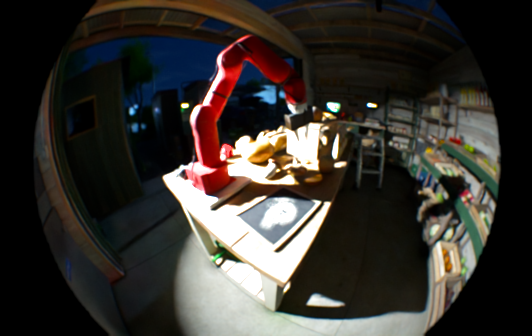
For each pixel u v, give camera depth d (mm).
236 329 405
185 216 1381
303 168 574
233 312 523
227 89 479
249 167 662
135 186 1562
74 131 846
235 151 915
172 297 522
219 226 319
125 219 1125
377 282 557
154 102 3657
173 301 494
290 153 805
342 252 917
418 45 759
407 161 2077
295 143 764
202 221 333
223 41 1914
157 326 241
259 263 227
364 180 1984
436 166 725
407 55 1280
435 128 1268
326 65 2598
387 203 1370
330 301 550
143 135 6704
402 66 1519
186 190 448
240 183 490
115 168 1254
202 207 387
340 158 738
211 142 417
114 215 1119
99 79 701
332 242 1036
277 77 390
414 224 910
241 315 507
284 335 368
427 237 580
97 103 810
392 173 2103
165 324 289
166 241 1008
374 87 2034
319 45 2367
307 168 630
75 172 628
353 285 614
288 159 745
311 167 639
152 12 656
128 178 1453
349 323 346
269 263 226
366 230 1076
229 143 4586
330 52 2385
